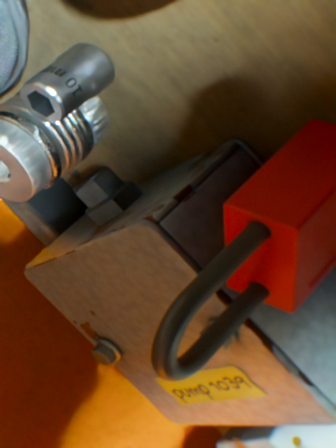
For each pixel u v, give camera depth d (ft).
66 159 0.965
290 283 0.756
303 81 0.778
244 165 0.872
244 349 0.858
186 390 1.005
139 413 1.344
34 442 1.262
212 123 0.893
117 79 0.943
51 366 1.297
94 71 0.913
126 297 0.941
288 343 0.840
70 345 1.317
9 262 1.301
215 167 0.857
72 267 0.973
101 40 0.915
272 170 0.757
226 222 0.753
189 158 0.959
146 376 1.051
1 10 0.864
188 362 0.730
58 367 1.301
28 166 0.930
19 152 0.925
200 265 0.823
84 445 1.294
